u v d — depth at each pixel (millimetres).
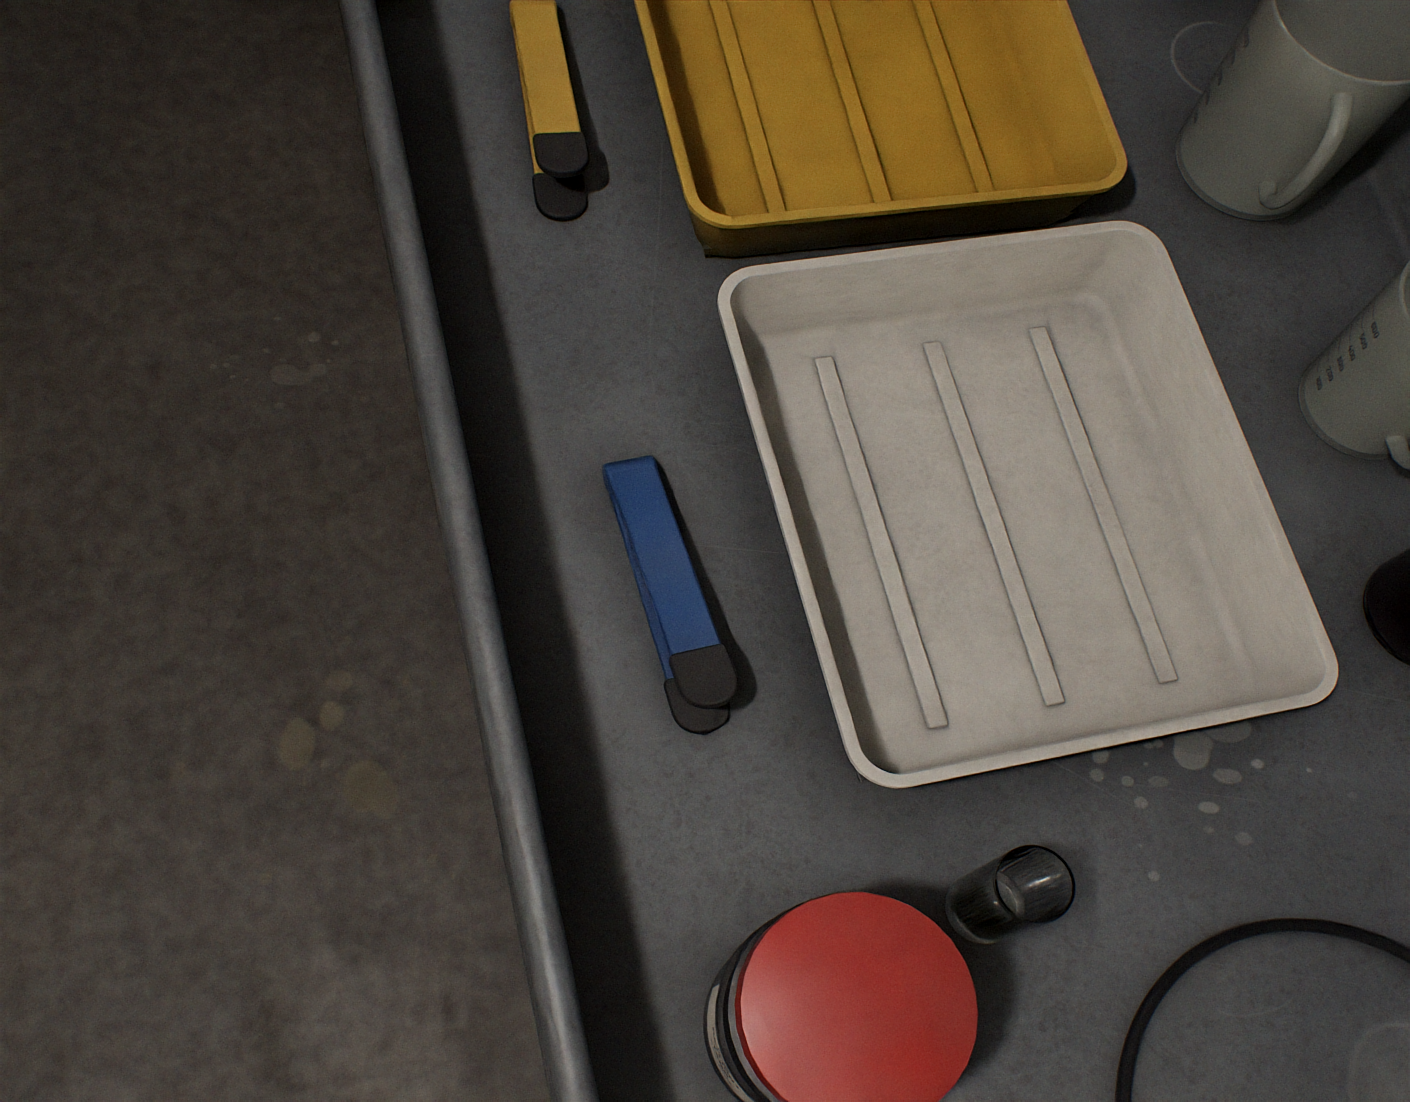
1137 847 821
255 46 1912
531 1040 1497
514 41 976
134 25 1900
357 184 1853
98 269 1762
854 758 752
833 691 764
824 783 812
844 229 912
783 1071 621
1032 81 996
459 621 807
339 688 1608
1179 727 782
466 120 947
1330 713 868
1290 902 821
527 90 923
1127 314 929
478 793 1585
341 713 1598
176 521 1656
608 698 815
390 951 1512
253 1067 1455
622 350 898
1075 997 786
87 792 1533
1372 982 810
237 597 1632
